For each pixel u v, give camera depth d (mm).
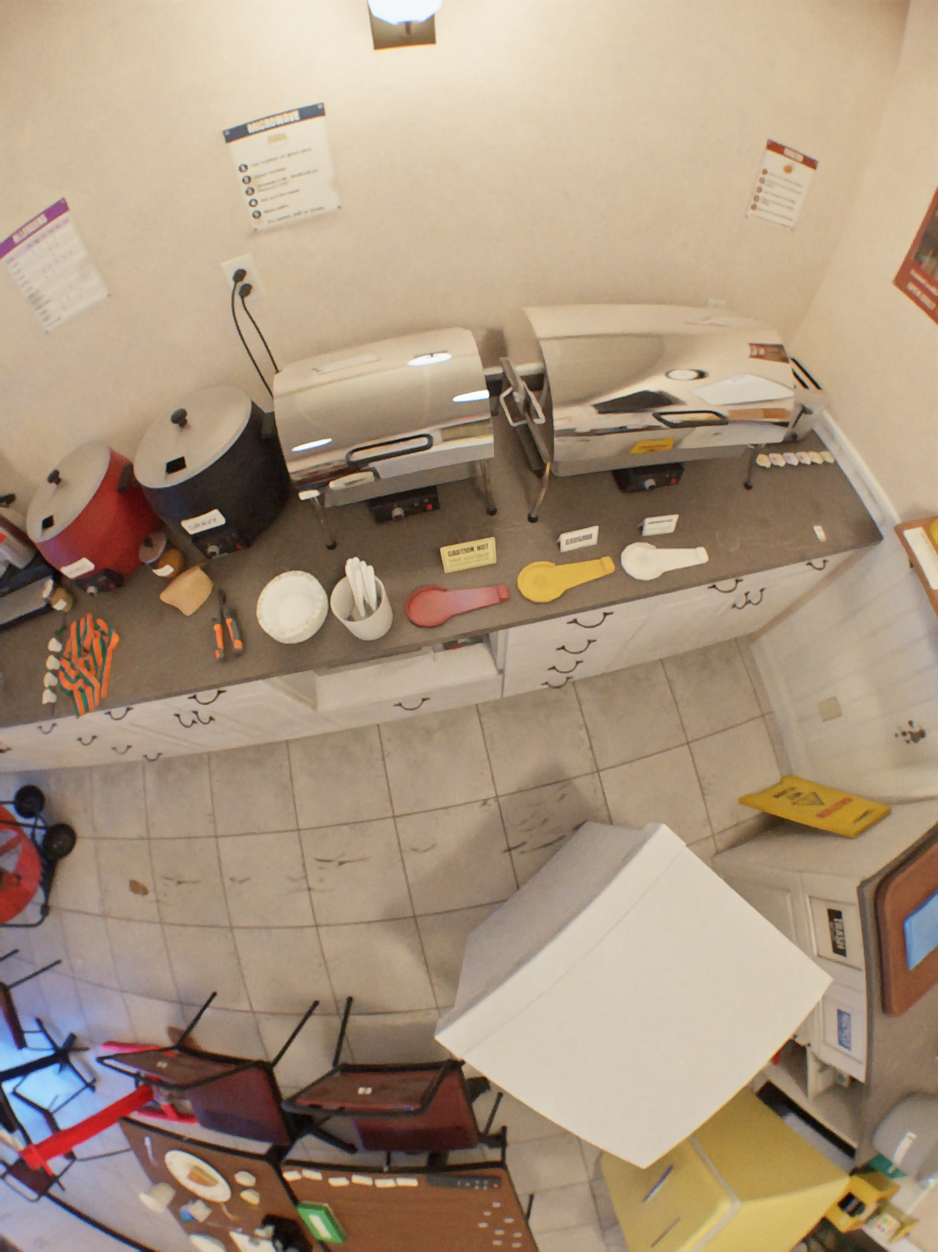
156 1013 1155
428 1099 599
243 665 873
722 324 703
